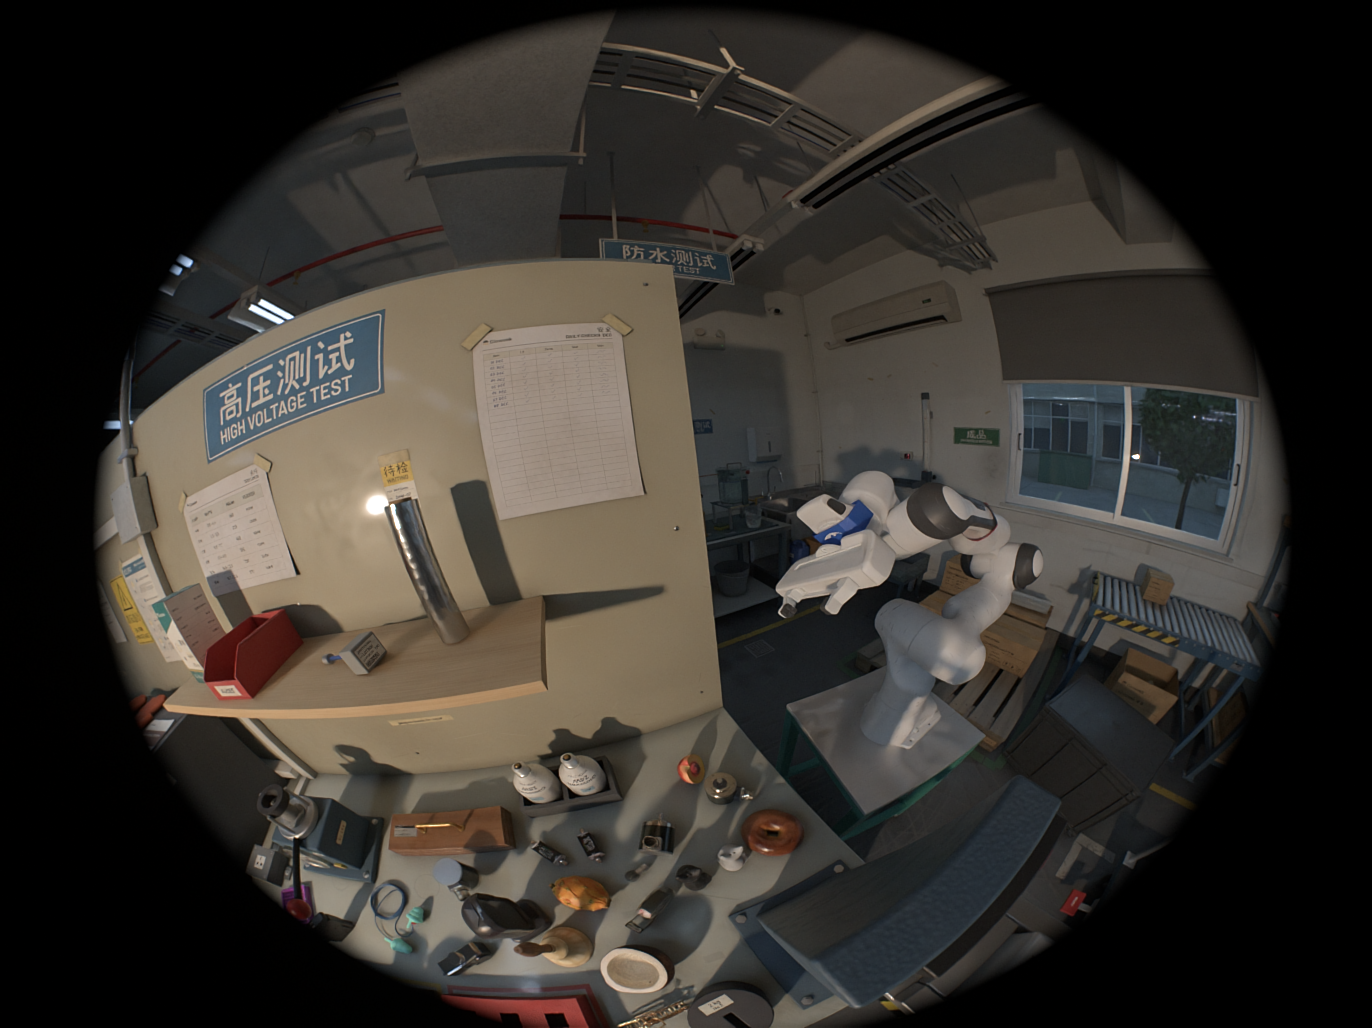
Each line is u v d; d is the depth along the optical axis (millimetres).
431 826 236
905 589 2348
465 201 377
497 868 221
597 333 367
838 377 2536
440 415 316
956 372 1542
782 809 376
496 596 408
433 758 402
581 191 850
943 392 1697
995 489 1549
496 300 295
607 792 406
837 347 2351
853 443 2644
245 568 190
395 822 222
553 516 417
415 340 266
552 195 476
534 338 335
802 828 312
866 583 320
